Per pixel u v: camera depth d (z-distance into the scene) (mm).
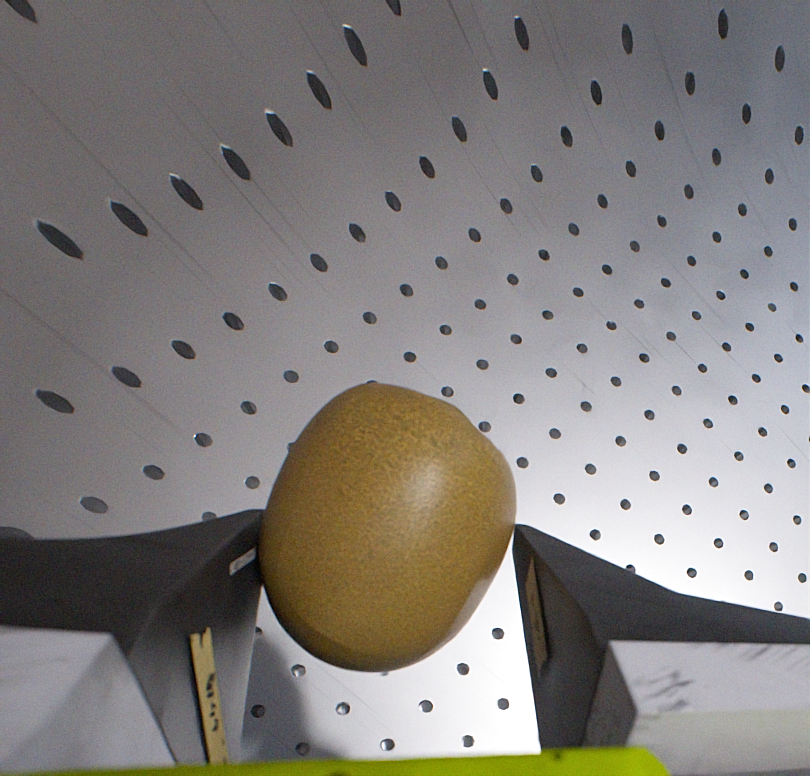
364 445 79
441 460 82
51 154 247
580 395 307
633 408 316
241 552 84
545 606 89
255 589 93
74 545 66
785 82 352
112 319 245
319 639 87
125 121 254
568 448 304
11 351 237
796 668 66
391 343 276
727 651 65
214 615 72
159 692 55
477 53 297
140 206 252
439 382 283
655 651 62
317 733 261
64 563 61
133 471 241
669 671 60
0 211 242
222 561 75
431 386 282
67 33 253
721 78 339
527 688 292
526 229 300
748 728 61
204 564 68
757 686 62
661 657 62
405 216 281
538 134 304
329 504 79
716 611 78
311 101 273
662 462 320
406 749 273
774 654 67
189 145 258
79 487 237
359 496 79
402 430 80
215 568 72
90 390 241
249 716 252
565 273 306
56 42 252
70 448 237
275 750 255
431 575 86
